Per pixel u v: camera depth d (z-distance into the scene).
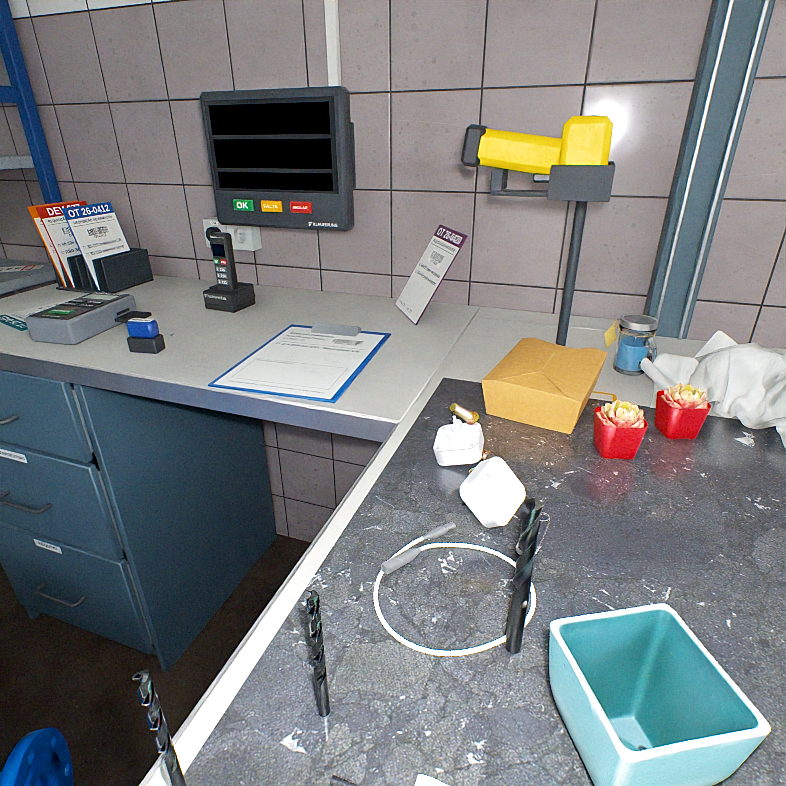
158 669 1.417
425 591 0.475
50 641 1.499
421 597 0.469
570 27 0.976
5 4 1.346
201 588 1.494
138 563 1.242
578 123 0.569
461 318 1.181
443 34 1.053
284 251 1.391
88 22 1.311
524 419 0.742
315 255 1.364
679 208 0.965
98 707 1.324
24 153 1.560
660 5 0.919
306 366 0.935
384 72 1.121
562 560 0.508
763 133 0.943
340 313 1.223
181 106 1.319
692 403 0.669
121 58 1.321
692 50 0.929
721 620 0.444
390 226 1.260
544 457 0.669
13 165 1.459
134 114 1.375
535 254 1.170
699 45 0.923
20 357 1.009
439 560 0.510
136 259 1.450
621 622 0.347
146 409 1.193
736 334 1.096
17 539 1.343
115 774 1.185
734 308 1.077
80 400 1.039
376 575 0.493
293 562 1.765
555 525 0.553
